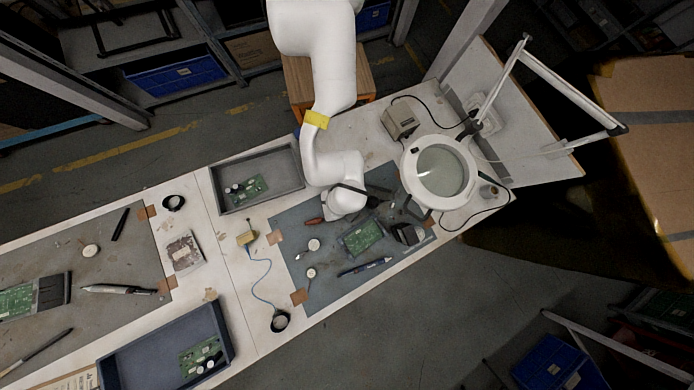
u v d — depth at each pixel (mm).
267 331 587
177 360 543
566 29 2207
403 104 738
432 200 371
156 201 639
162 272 591
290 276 631
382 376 1256
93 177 1346
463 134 406
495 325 1413
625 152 618
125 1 1721
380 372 1260
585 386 1279
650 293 1500
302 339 1255
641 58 744
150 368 532
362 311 1335
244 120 1577
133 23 1157
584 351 1277
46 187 1298
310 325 604
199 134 1506
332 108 305
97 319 546
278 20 250
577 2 2006
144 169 1397
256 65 1571
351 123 795
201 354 548
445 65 884
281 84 1699
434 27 2088
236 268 618
